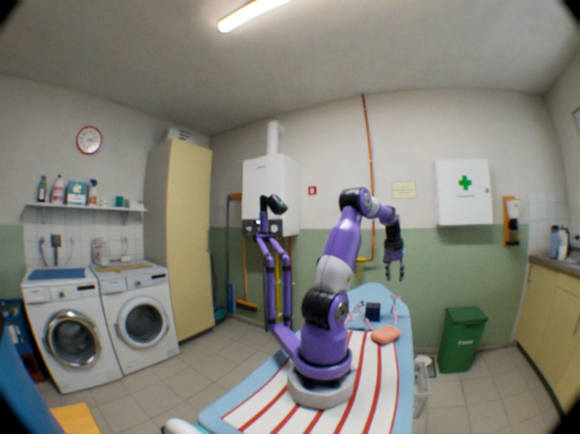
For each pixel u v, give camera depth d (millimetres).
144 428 534
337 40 1077
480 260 1212
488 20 486
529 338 669
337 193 1839
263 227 720
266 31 1008
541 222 894
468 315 1040
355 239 380
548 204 849
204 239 1950
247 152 2355
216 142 2633
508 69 783
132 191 1738
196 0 675
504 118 1082
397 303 785
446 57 992
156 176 1717
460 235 1318
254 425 235
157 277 1399
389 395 287
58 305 644
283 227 1724
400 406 248
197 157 1886
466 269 1269
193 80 1445
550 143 800
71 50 594
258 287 2198
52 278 689
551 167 819
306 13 859
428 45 940
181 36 932
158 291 1393
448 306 1310
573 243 584
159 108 1788
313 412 273
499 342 980
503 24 434
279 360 460
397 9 719
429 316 1380
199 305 1814
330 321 318
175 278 1613
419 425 610
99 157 1391
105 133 1417
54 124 908
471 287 1228
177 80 1401
